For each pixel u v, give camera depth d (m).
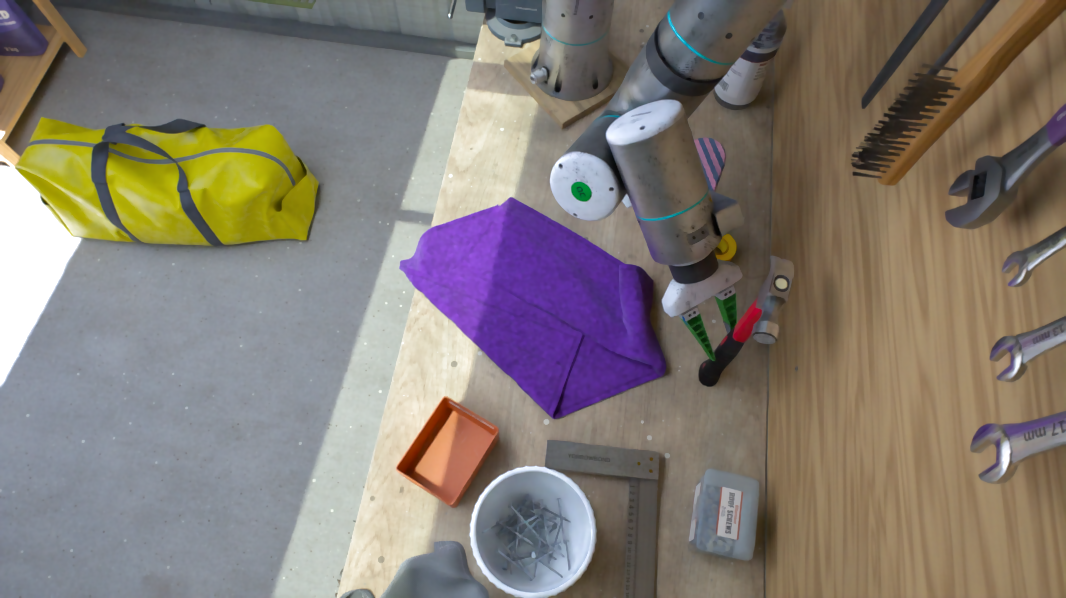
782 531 0.912
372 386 1.999
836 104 0.953
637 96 0.862
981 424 0.529
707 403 1.053
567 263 1.140
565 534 0.959
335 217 2.236
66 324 2.080
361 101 2.434
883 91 0.803
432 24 2.443
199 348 2.048
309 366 2.024
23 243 2.195
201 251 2.183
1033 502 0.462
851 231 0.833
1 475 1.894
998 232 0.544
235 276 2.147
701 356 1.085
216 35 2.561
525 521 0.942
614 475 0.993
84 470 1.899
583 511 0.897
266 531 1.832
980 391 0.536
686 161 0.802
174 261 2.169
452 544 0.964
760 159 1.241
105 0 2.579
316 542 1.821
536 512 0.909
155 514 1.851
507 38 1.346
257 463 1.907
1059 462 0.444
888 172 0.631
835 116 0.950
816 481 0.825
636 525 0.972
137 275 2.148
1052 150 0.453
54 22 2.364
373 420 1.957
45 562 1.801
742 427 1.038
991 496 0.505
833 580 0.740
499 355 1.067
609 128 0.829
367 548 0.967
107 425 1.951
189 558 1.805
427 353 1.087
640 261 1.155
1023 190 0.521
